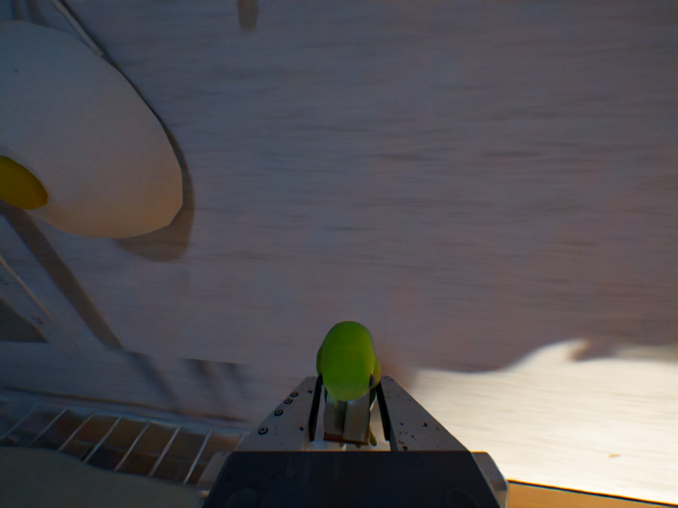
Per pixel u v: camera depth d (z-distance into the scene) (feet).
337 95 0.456
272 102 0.476
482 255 0.585
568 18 0.369
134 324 0.903
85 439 1.628
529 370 0.764
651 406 0.777
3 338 1.078
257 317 0.798
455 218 0.547
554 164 0.469
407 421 0.318
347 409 0.358
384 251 0.613
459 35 0.394
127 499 0.838
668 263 0.538
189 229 0.654
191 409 1.201
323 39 0.418
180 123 0.518
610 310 0.618
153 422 1.057
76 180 0.428
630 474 0.998
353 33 0.409
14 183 0.405
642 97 0.404
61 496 0.849
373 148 0.495
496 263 0.591
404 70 0.425
